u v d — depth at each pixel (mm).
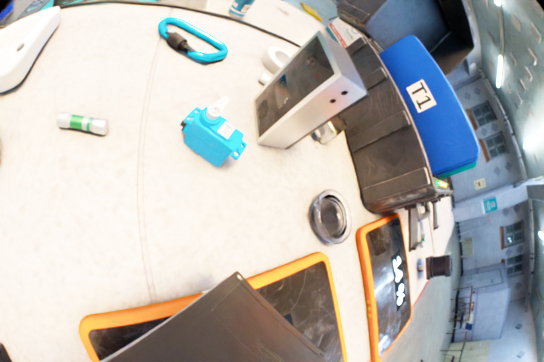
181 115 173
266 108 199
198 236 156
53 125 95
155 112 158
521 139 3057
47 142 90
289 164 234
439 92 214
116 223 120
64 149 101
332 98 148
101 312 93
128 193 131
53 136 95
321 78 137
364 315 245
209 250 158
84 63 115
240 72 232
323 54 134
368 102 284
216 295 58
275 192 212
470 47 293
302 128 192
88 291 92
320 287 195
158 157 152
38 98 81
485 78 3880
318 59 137
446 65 392
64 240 90
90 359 69
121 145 134
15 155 64
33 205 76
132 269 119
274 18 671
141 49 158
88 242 103
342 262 243
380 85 262
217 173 180
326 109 163
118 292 107
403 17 317
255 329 57
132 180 135
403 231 384
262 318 68
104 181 121
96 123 113
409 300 318
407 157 238
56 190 93
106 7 129
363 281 257
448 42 356
